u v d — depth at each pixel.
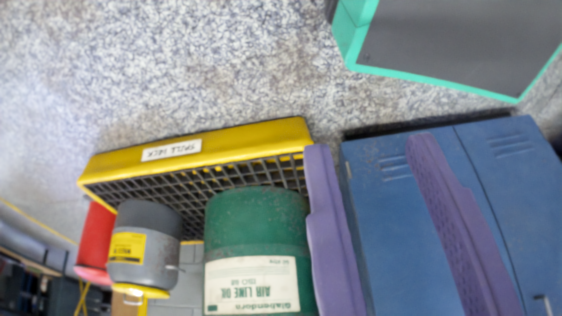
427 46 0.314
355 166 0.705
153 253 0.722
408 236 0.575
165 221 0.813
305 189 0.875
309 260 0.738
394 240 0.574
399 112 0.778
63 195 0.983
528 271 0.460
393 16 0.278
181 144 0.708
